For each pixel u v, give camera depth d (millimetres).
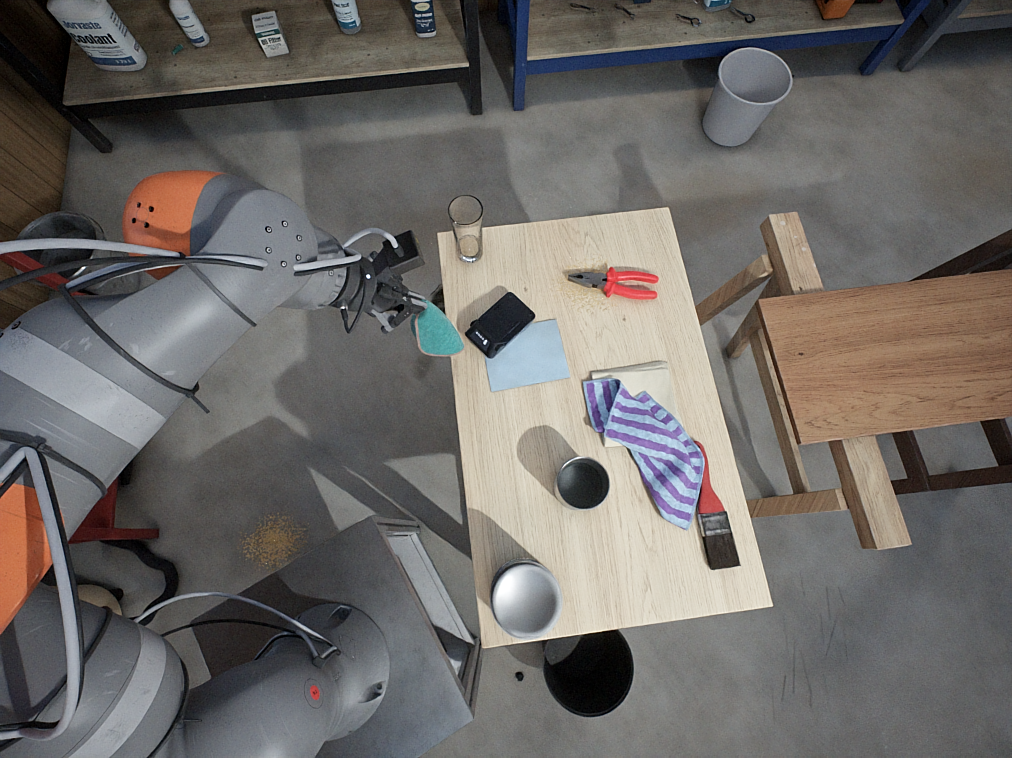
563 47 1899
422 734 941
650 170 2037
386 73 1874
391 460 1699
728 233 1955
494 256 1018
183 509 1651
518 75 1954
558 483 805
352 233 1949
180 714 509
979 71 2191
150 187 455
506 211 1980
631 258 1018
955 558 1617
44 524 328
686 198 2000
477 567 849
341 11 1827
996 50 2225
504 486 888
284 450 1708
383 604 1005
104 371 395
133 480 1677
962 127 2104
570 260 1016
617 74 2178
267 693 599
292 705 606
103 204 1982
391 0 1964
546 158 2052
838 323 1047
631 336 970
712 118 2000
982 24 2019
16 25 1876
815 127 2102
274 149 2059
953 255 1931
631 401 901
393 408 1751
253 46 1895
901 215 1981
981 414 992
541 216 1974
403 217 1970
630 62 1975
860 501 966
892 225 1968
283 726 587
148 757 479
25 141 1852
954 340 1037
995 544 1630
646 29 1926
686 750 1463
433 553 1615
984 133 2096
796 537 1634
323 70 1863
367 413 1745
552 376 942
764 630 1555
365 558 1029
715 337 1831
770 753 1462
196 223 446
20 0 1909
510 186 2013
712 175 2031
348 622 944
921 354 1028
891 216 1980
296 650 727
